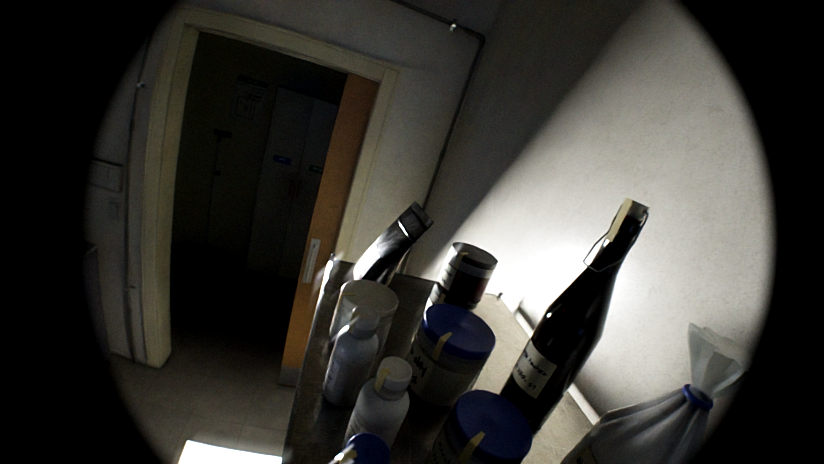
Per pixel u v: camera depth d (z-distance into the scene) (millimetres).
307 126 2746
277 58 2748
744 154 324
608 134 578
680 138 426
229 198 3140
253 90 2806
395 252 483
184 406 1661
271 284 3194
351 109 1540
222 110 2819
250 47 2663
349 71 1436
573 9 784
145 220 1471
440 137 1619
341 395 310
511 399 378
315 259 1799
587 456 243
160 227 1538
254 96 2827
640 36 533
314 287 1869
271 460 850
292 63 2791
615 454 223
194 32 1294
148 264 1557
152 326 1694
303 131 2756
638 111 515
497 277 849
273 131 2706
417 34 1415
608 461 222
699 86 401
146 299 1626
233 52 2648
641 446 211
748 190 315
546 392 352
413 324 510
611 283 324
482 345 344
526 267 735
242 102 2825
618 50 589
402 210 1730
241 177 3088
